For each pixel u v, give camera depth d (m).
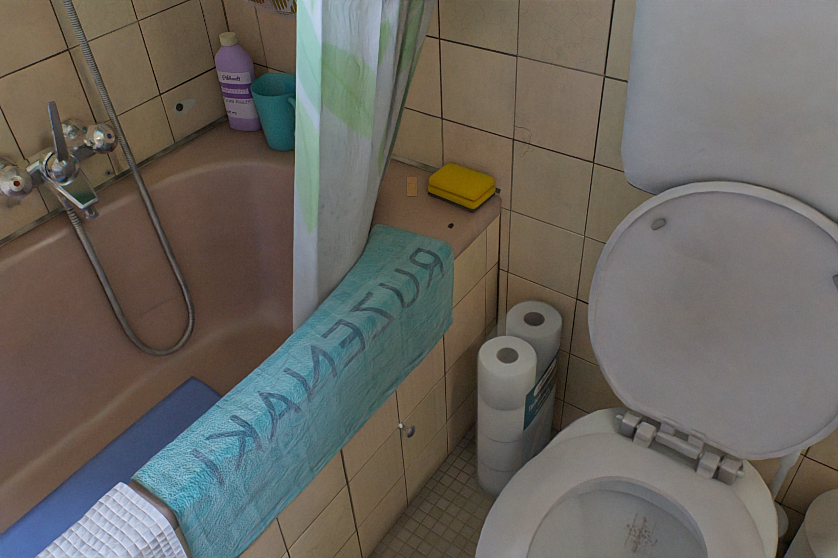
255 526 1.036
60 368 1.418
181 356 1.618
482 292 1.454
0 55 1.201
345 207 1.106
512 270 1.459
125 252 1.451
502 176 1.334
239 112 1.561
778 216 0.893
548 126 1.212
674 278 1.011
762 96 0.833
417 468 1.501
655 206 0.980
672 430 1.111
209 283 1.616
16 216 1.322
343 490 1.259
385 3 0.961
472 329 1.480
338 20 0.925
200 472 0.908
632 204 1.199
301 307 1.159
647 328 1.071
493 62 1.205
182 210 1.503
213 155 1.518
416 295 1.189
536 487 1.073
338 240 1.145
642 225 1.006
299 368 1.033
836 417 0.948
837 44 0.757
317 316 1.111
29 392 1.379
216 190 1.521
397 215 1.318
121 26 1.359
